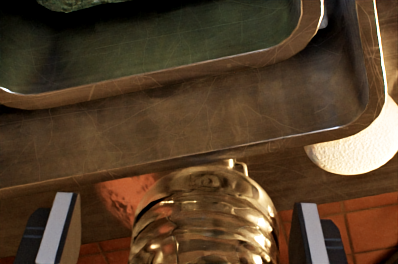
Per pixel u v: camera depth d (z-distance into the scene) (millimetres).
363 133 468
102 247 1917
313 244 221
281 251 1941
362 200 1823
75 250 233
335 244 229
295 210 240
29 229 220
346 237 1910
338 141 473
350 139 472
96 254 1934
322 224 237
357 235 1906
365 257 1963
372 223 1877
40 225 223
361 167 487
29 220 224
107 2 363
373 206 1837
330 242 229
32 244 215
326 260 215
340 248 228
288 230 1888
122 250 1926
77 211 233
